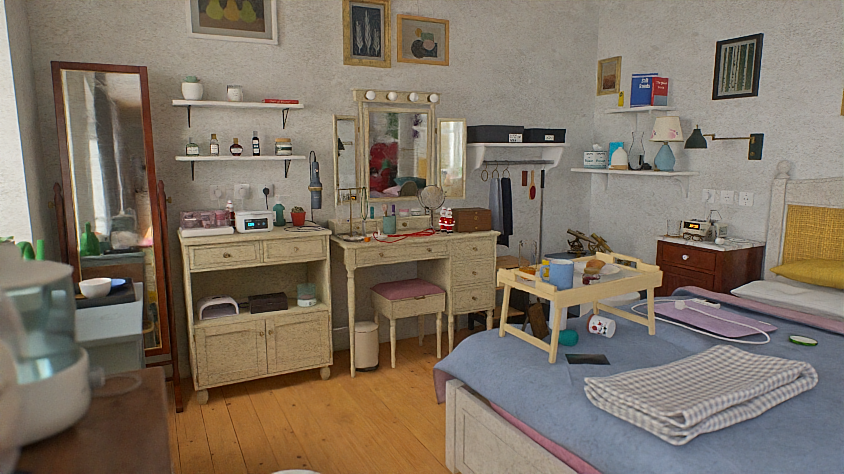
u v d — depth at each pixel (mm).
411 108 3403
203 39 2809
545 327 1978
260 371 2761
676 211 3524
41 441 779
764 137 2990
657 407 1343
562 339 1880
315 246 2802
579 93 4007
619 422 1391
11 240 1969
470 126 3533
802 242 2797
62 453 748
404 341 3542
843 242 2631
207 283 2959
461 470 2044
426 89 3432
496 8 3583
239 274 3031
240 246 2629
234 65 2895
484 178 3727
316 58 3089
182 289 2933
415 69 3378
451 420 2070
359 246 2855
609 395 1434
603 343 1908
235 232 2758
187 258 2525
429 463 2164
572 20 3883
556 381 1630
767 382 1430
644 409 1344
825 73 2701
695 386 1525
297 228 2875
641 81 3545
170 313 2680
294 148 3103
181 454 2234
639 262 1989
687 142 3035
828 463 1182
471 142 3544
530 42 3744
